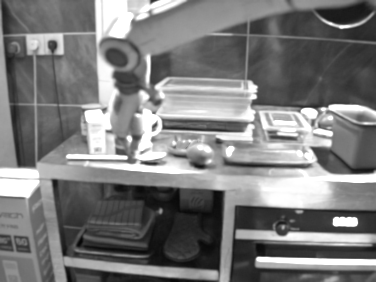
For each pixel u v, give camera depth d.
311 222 0.960
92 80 1.503
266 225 0.975
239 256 1.014
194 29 0.524
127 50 0.578
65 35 1.455
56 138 1.601
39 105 1.561
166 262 1.072
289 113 1.445
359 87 1.402
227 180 0.942
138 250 1.125
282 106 1.443
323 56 1.381
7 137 1.538
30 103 1.562
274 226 0.974
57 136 1.598
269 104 1.462
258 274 1.027
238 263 1.021
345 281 1.270
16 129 1.608
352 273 0.999
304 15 1.341
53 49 1.445
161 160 1.023
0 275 1.090
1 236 1.041
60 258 1.080
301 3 0.434
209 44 1.413
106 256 1.090
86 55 1.472
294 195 0.945
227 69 1.436
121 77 0.642
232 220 0.979
